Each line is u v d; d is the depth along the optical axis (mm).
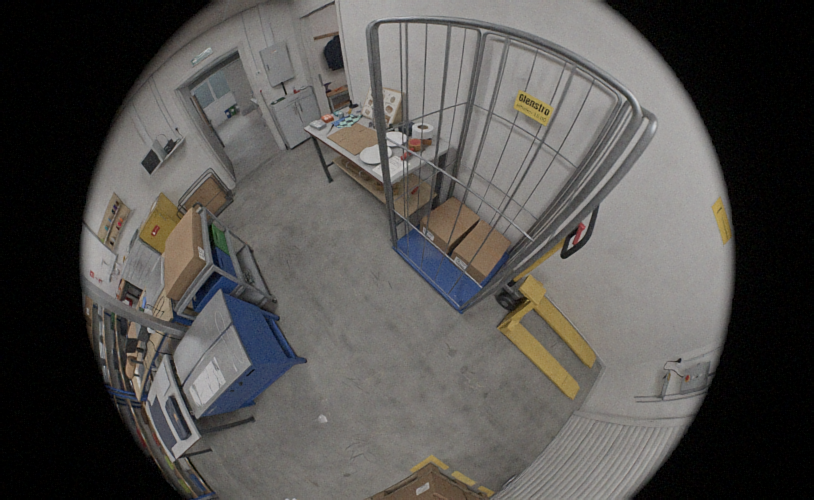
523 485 758
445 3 420
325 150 2560
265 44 1026
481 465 1042
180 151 1195
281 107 1924
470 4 366
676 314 401
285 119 2122
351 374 1428
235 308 992
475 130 1115
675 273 392
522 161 1021
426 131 1243
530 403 1267
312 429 1195
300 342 1520
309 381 1384
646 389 520
